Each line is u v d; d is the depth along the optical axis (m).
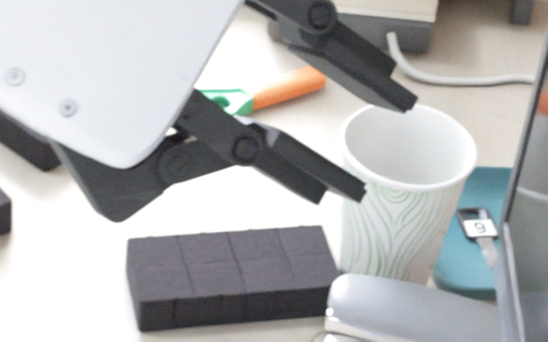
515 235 0.800
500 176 1.071
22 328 0.903
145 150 0.475
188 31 0.473
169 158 0.491
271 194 1.033
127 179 0.488
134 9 0.462
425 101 1.143
